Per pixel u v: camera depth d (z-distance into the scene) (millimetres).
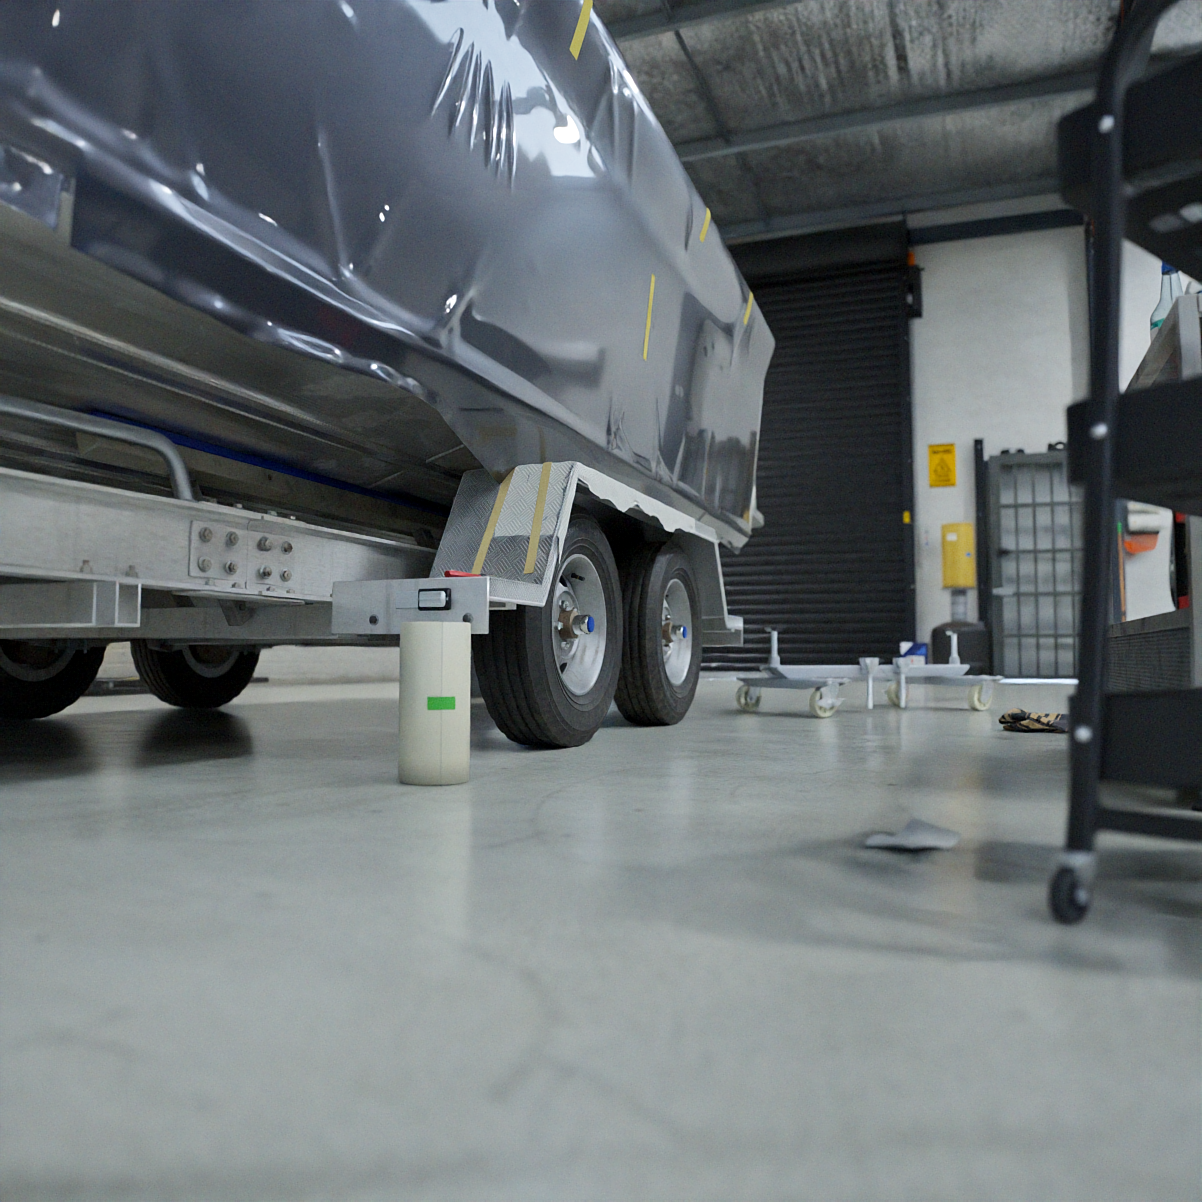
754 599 9774
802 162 8681
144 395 1791
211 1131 462
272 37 1367
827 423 9599
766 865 1089
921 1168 431
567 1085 523
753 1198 409
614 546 3278
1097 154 849
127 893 930
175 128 1230
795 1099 505
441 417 2291
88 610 1547
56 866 1039
